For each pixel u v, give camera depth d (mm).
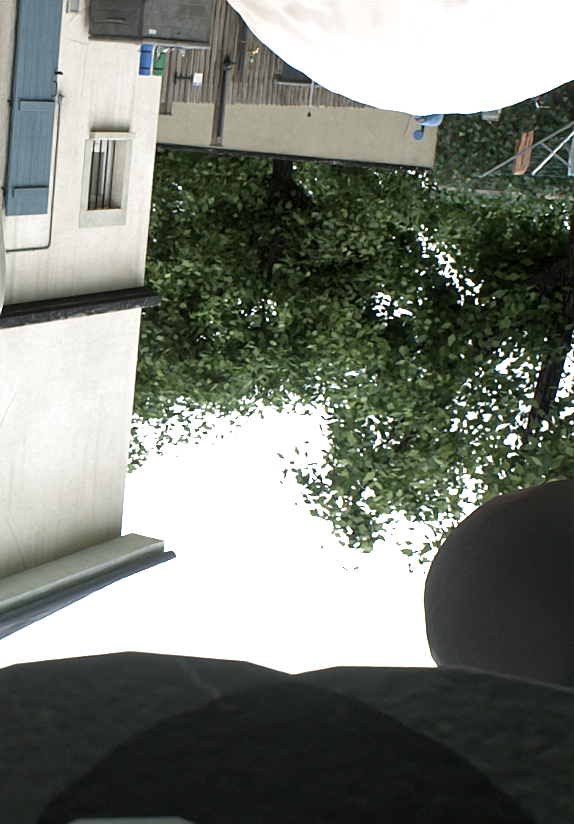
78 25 14995
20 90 14327
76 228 15553
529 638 95
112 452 16813
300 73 17619
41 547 16037
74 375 15977
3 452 15223
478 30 322
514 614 96
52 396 15727
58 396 15812
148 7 14719
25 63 14316
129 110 15938
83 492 16492
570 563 95
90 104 15377
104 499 16848
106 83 15532
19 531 15673
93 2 14959
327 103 19398
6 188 14529
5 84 14287
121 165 16051
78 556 16425
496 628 97
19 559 15757
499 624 97
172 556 17081
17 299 14974
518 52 327
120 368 16651
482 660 98
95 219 15778
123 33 14831
